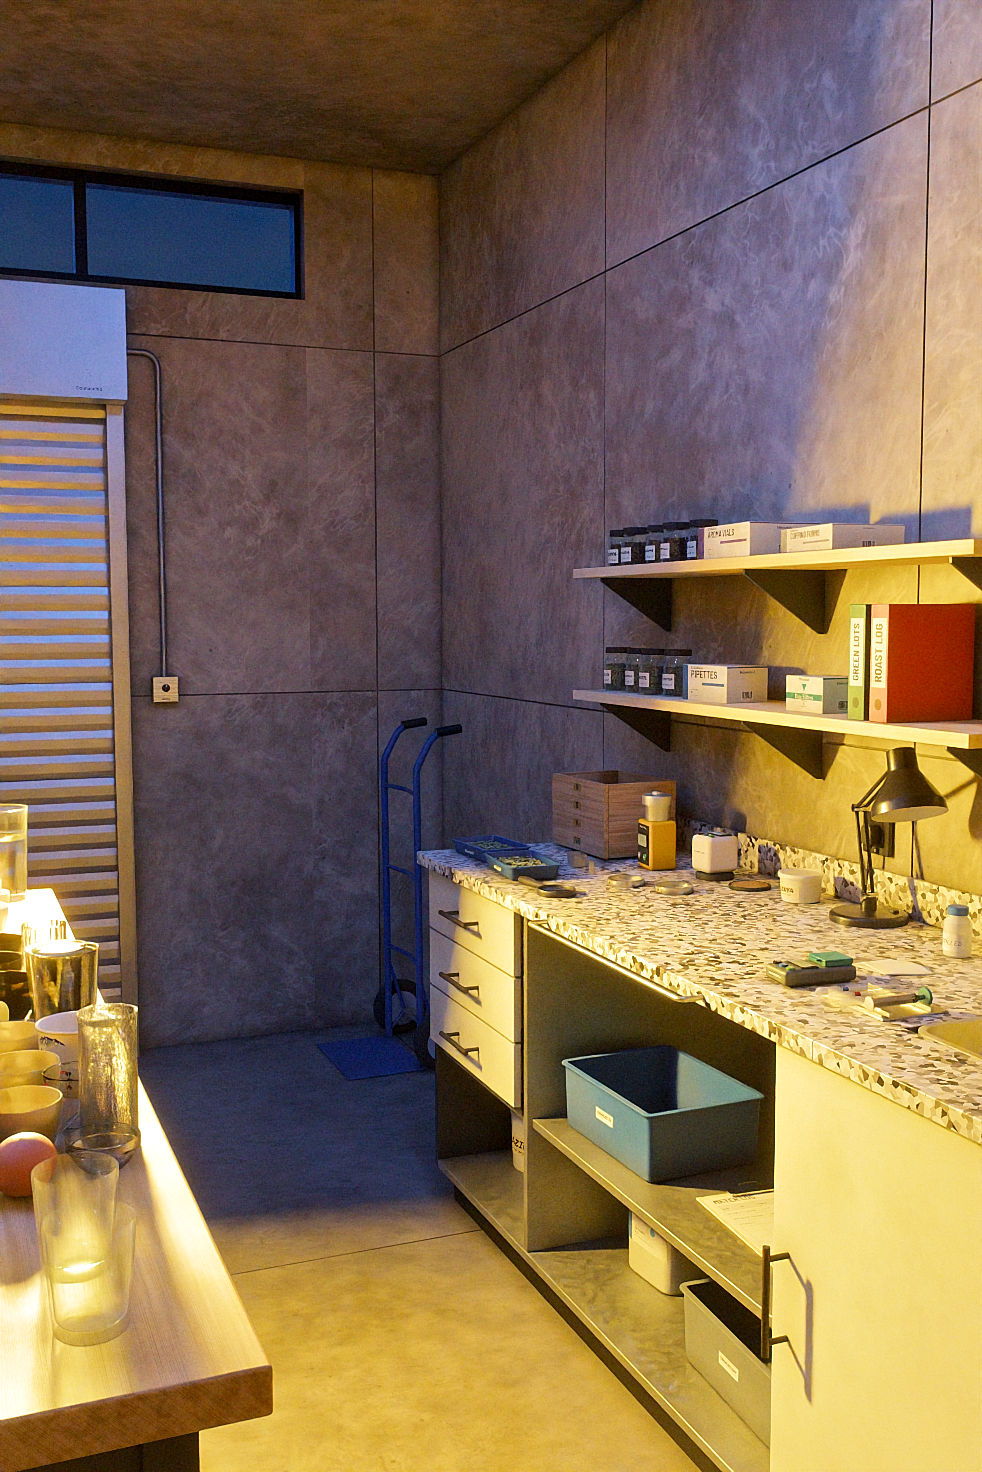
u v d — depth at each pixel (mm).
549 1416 2632
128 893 4737
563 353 4117
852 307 2840
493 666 4712
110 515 4618
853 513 2860
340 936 5125
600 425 3909
